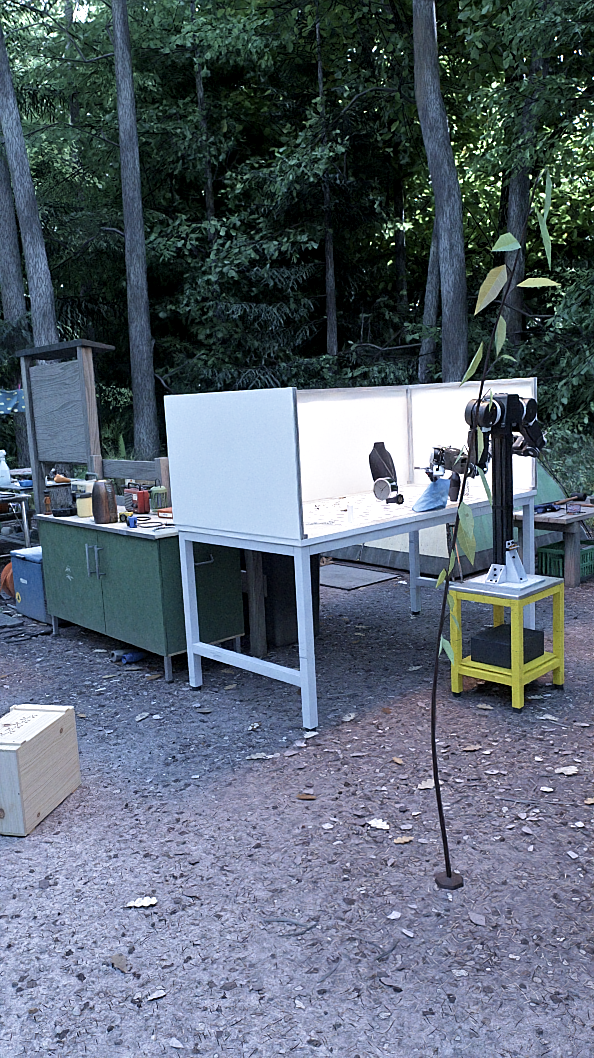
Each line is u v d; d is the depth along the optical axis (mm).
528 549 4129
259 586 4047
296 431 2954
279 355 13024
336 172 12529
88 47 11863
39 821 2552
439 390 4447
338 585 5551
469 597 3310
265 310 12680
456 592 3353
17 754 2441
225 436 3226
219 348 12910
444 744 2970
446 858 2134
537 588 3255
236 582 3976
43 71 12177
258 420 3070
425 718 3212
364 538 3259
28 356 5787
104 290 15122
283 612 4231
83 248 12595
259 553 4030
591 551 5370
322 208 11949
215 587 3896
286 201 11937
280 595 4203
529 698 3364
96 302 13627
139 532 3740
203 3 14179
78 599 4347
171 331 16208
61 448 5599
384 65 11804
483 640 3360
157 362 15673
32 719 2667
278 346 12956
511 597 3170
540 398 9868
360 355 12703
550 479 6551
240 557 4403
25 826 2477
